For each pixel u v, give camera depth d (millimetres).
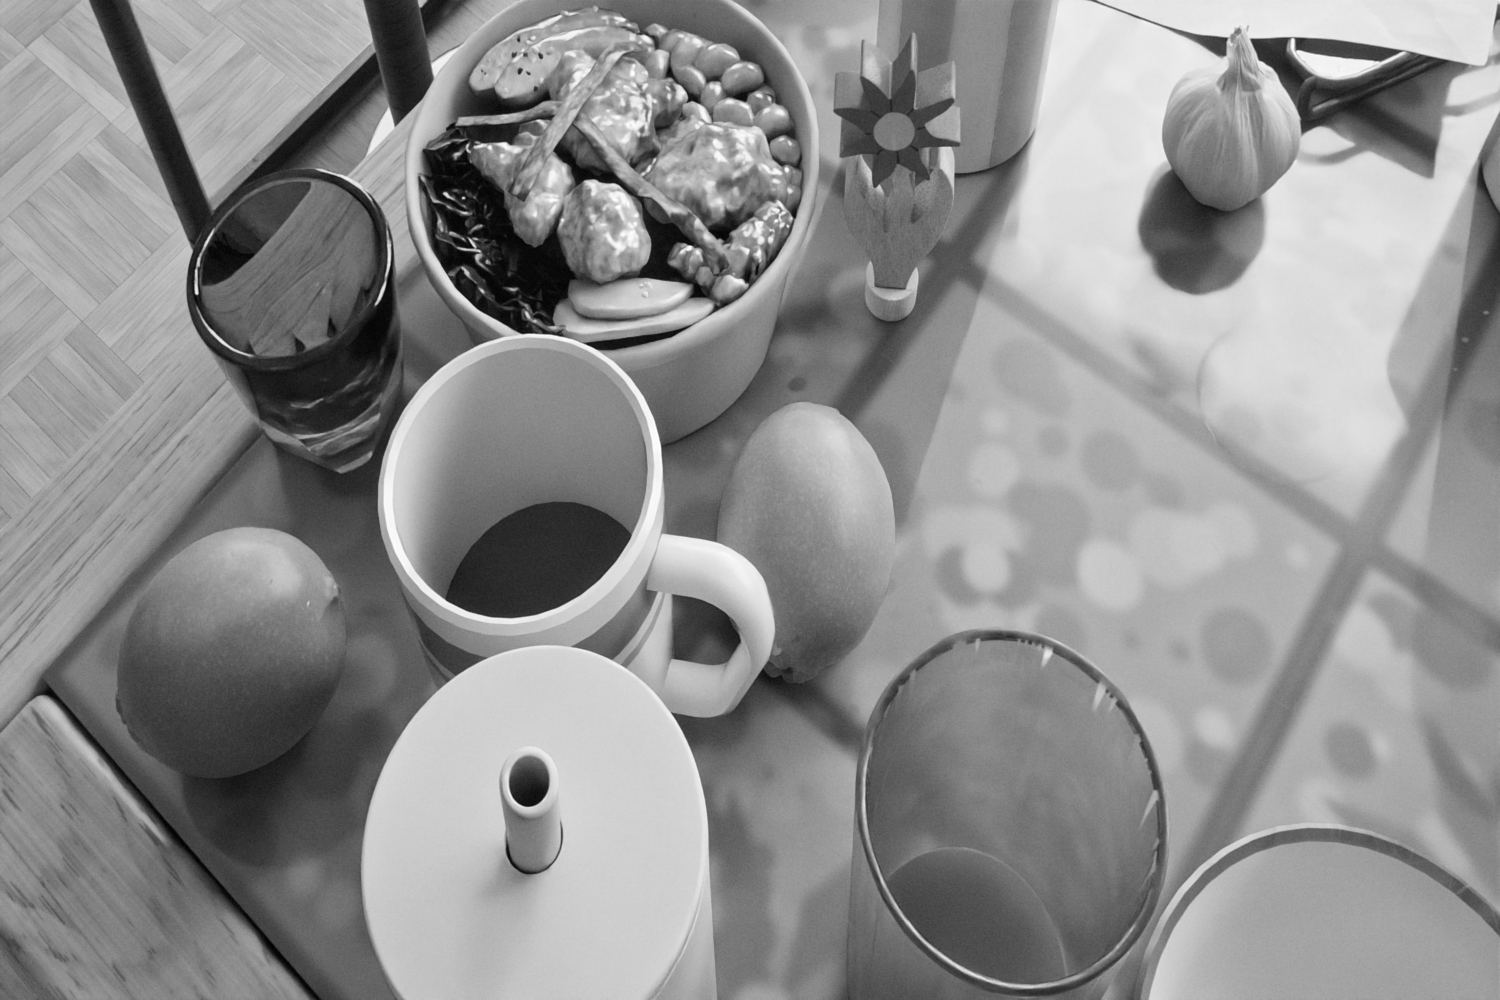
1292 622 464
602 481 440
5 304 1411
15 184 1485
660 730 320
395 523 377
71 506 498
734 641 467
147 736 414
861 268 537
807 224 470
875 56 457
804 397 511
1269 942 394
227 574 411
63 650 475
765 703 456
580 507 453
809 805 440
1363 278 528
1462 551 474
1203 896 375
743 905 427
